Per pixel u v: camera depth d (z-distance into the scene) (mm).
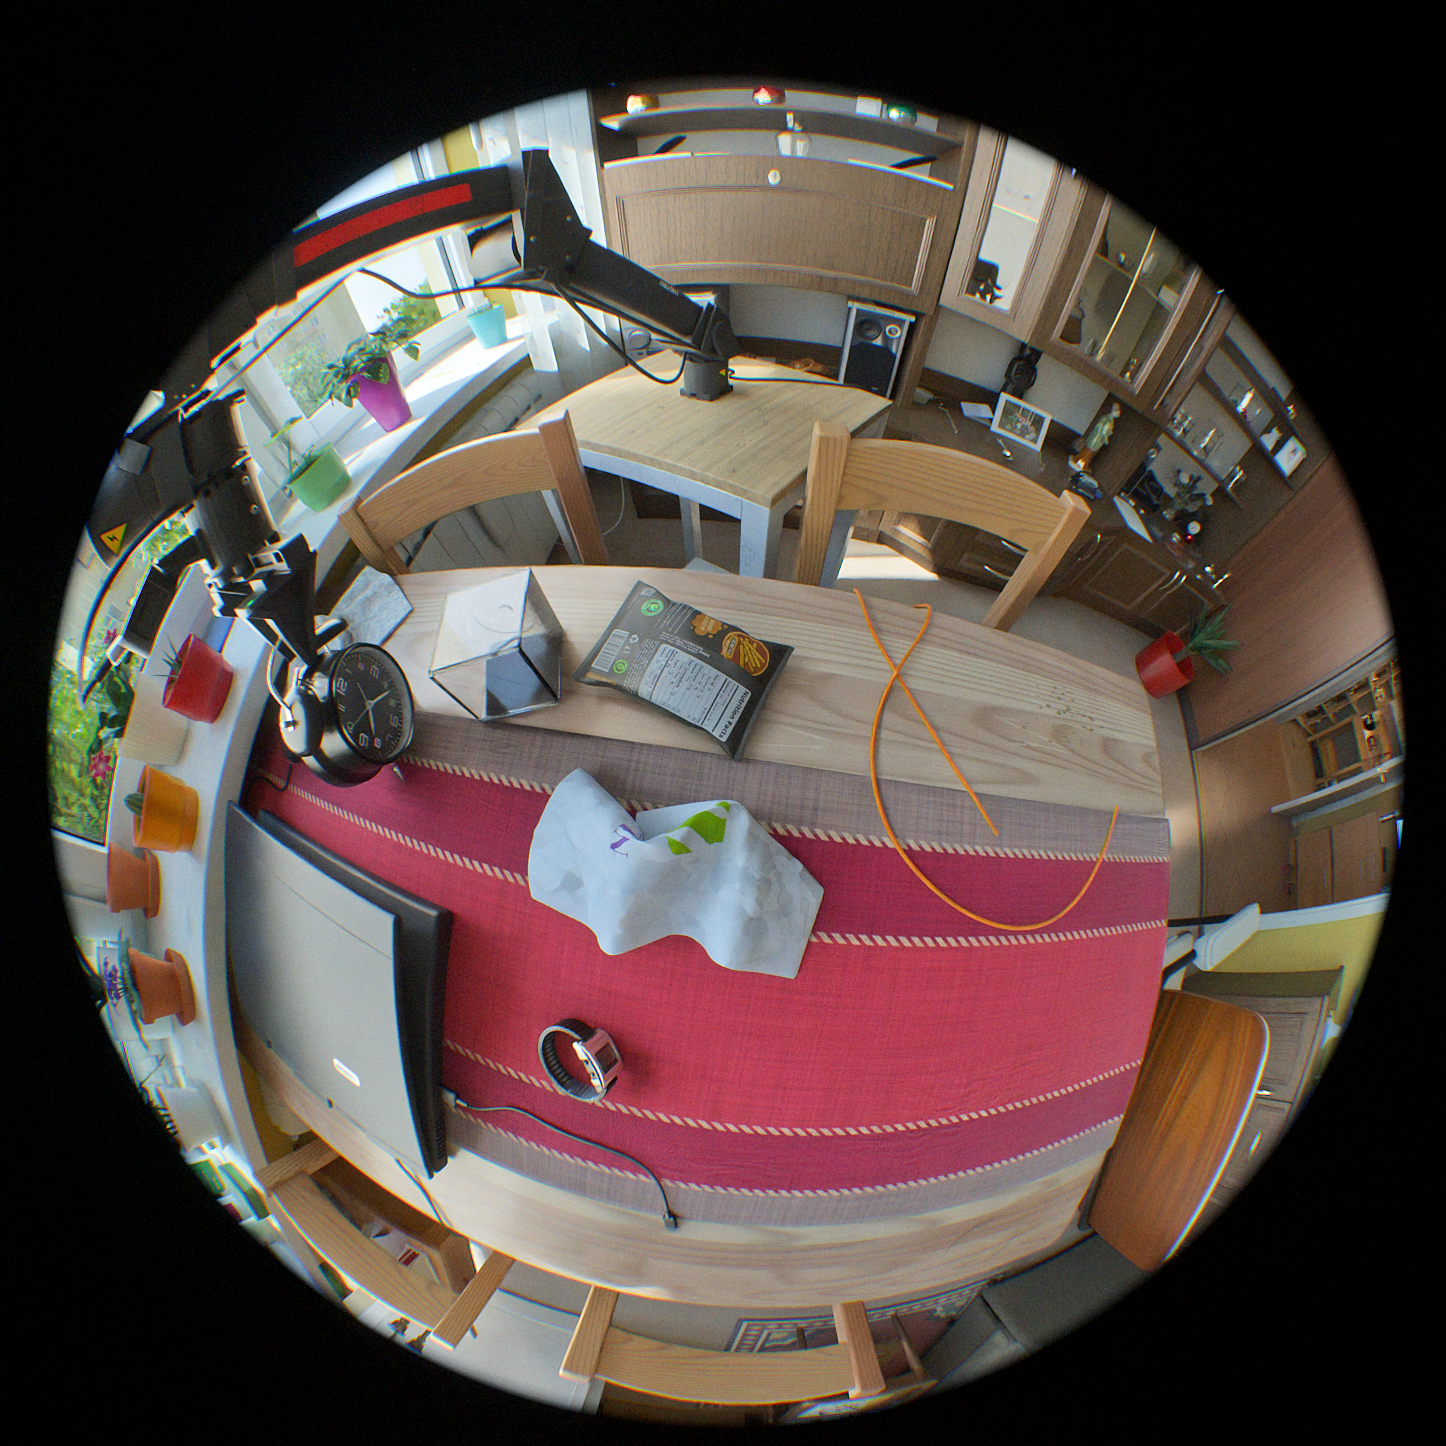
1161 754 1068
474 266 107
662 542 1316
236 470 67
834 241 400
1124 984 220
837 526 683
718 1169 195
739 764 291
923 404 909
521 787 286
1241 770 1031
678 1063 226
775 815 280
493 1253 174
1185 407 427
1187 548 825
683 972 248
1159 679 1066
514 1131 198
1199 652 851
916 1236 153
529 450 327
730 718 282
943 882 263
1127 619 1234
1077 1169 150
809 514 363
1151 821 267
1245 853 887
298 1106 159
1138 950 229
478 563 826
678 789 285
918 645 324
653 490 1201
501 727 299
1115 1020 209
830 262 464
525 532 993
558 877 248
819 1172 192
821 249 431
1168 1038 230
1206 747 1007
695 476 358
